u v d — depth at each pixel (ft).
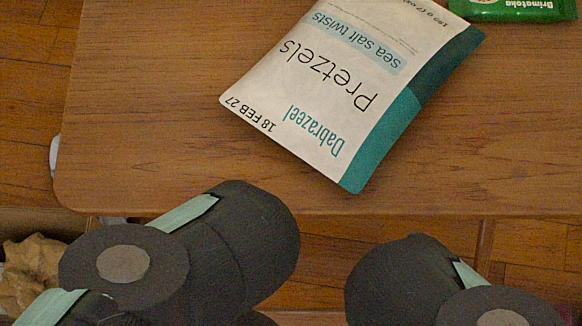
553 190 2.488
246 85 2.569
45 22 5.513
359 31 2.565
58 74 5.333
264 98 2.536
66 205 2.537
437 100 2.632
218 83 2.690
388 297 0.535
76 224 4.186
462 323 0.500
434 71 2.539
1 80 5.337
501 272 4.660
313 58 2.540
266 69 2.563
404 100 2.492
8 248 4.231
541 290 4.604
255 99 2.547
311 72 2.522
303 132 2.490
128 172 2.573
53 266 4.165
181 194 2.534
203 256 0.479
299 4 2.806
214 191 0.527
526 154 2.541
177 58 2.737
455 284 0.530
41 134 5.154
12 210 4.095
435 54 2.553
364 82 2.498
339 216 2.503
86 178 2.570
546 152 2.541
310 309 4.235
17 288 4.128
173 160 2.583
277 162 2.565
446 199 2.492
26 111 5.229
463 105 2.621
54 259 4.166
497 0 2.702
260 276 0.501
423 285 0.530
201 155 2.586
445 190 2.504
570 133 2.565
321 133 2.473
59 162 2.597
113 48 2.766
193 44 2.757
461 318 0.504
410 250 0.554
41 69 5.356
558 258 4.677
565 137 2.560
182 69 2.718
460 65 2.682
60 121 5.186
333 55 2.532
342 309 4.228
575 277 4.624
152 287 0.449
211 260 0.481
